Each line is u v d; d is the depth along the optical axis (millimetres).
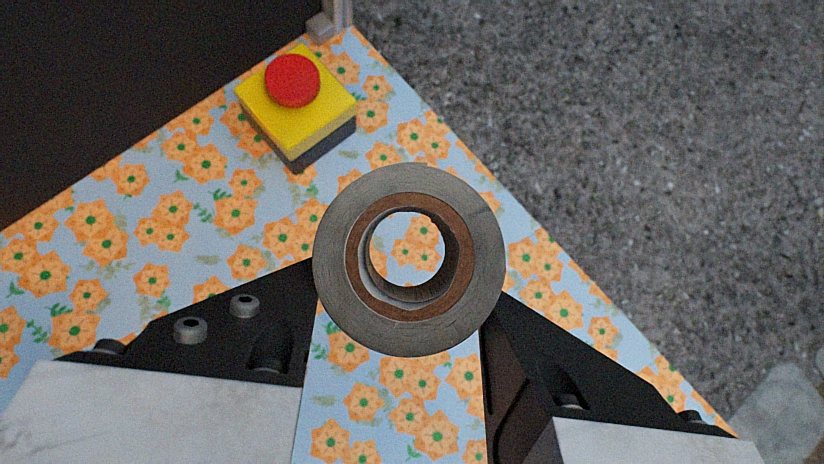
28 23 311
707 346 1338
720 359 1333
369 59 508
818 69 1598
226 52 450
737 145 1499
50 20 318
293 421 91
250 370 101
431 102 1428
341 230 136
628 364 460
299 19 484
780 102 1553
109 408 86
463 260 138
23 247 429
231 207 456
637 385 125
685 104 1515
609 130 1466
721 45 1582
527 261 474
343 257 137
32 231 433
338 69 502
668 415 116
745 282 1394
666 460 102
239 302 118
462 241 138
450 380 440
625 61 1530
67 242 434
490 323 150
